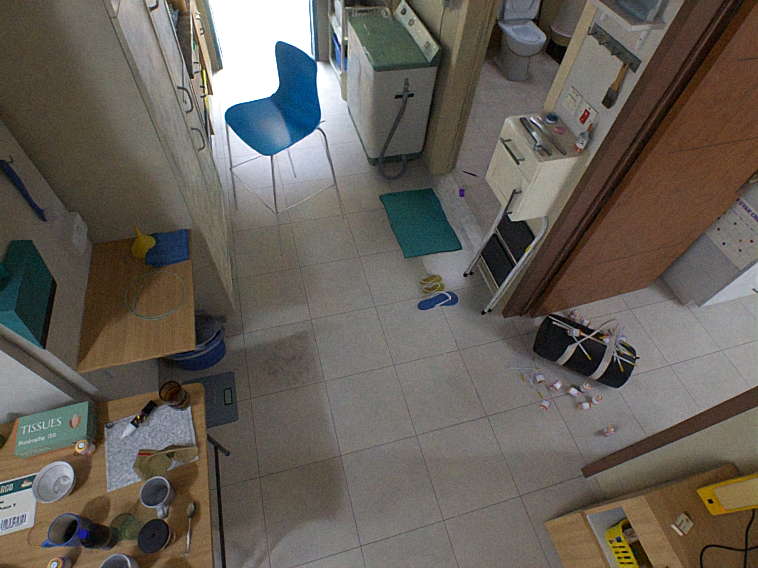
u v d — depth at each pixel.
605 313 2.676
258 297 2.611
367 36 2.962
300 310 2.573
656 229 2.135
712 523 1.212
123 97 1.326
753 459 1.255
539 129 1.757
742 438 1.278
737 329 2.657
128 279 1.623
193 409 1.467
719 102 1.468
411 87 2.855
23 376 1.274
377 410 2.243
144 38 1.470
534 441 2.189
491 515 1.979
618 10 1.305
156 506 1.203
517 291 2.405
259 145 2.304
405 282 2.735
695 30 1.240
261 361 2.369
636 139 1.567
